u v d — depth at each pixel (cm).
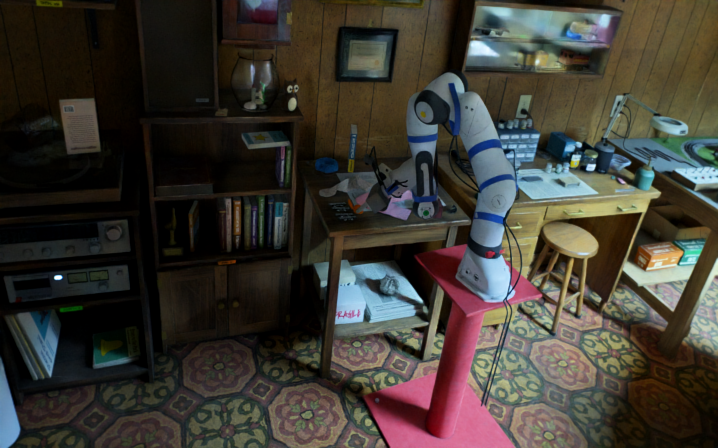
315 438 219.7
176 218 248.0
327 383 244.5
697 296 268.3
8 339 205.1
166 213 245.2
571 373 268.6
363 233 210.5
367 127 260.9
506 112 283.7
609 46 268.6
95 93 214.0
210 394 231.7
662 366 281.0
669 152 308.3
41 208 184.5
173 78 195.2
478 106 165.4
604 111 305.7
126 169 214.3
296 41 230.3
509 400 249.0
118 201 194.0
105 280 205.7
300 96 242.4
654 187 286.1
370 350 265.2
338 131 256.8
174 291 231.5
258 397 233.4
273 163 247.9
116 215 189.2
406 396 242.0
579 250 274.8
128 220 201.8
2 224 177.9
